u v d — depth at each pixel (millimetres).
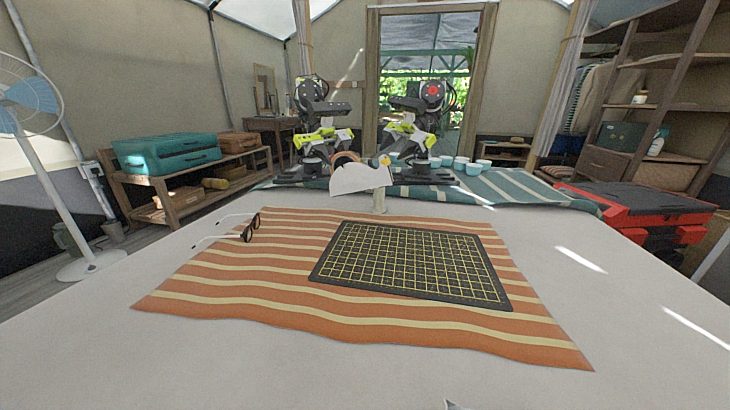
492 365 360
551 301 480
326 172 1159
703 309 463
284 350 376
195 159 1693
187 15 2054
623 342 396
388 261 588
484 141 3243
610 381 338
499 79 3096
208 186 2119
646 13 1654
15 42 1182
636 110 2181
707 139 1607
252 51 2881
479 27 2828
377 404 311
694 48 1357
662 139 1635
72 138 1400
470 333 408
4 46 1150
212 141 1868
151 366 347
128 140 1532
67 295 468
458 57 6717
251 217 797
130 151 1483
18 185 1246
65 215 1209
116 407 298
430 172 1195
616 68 1898
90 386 319
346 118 3740
